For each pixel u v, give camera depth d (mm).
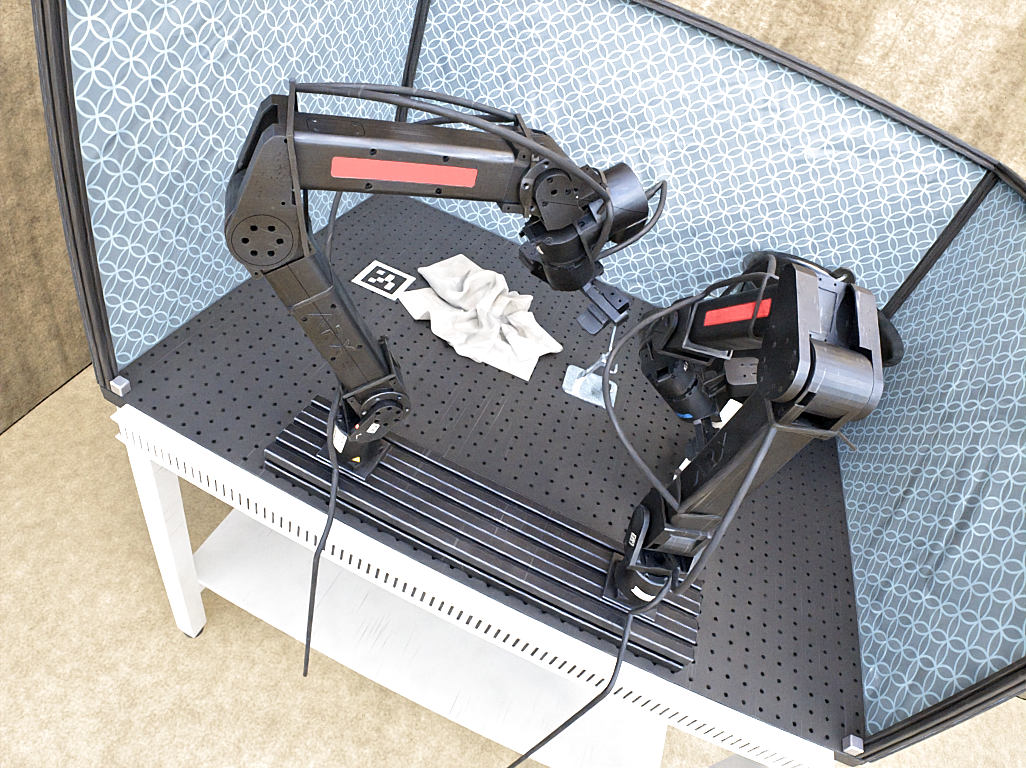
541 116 1163
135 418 737
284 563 1270
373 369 621
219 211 841
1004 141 948
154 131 651
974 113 942
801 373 436
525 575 688
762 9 969
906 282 1082
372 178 469
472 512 741
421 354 981
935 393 876
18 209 1289
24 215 1314
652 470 933
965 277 915
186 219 779
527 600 701
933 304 985
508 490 774
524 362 1039
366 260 1135
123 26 540
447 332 1033
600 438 954
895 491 873
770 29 984
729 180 1107
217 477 713
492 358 1023
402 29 1092
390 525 714
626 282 1308
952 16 869
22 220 1314
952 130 972
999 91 906
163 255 767
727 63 992
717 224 1164
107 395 758
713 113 1049
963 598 637
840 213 1066
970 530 677
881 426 995
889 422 975
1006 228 845
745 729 656
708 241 1191
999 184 905
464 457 847
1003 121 931
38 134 1253
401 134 467
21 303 1413
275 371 864
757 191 1100
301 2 784
